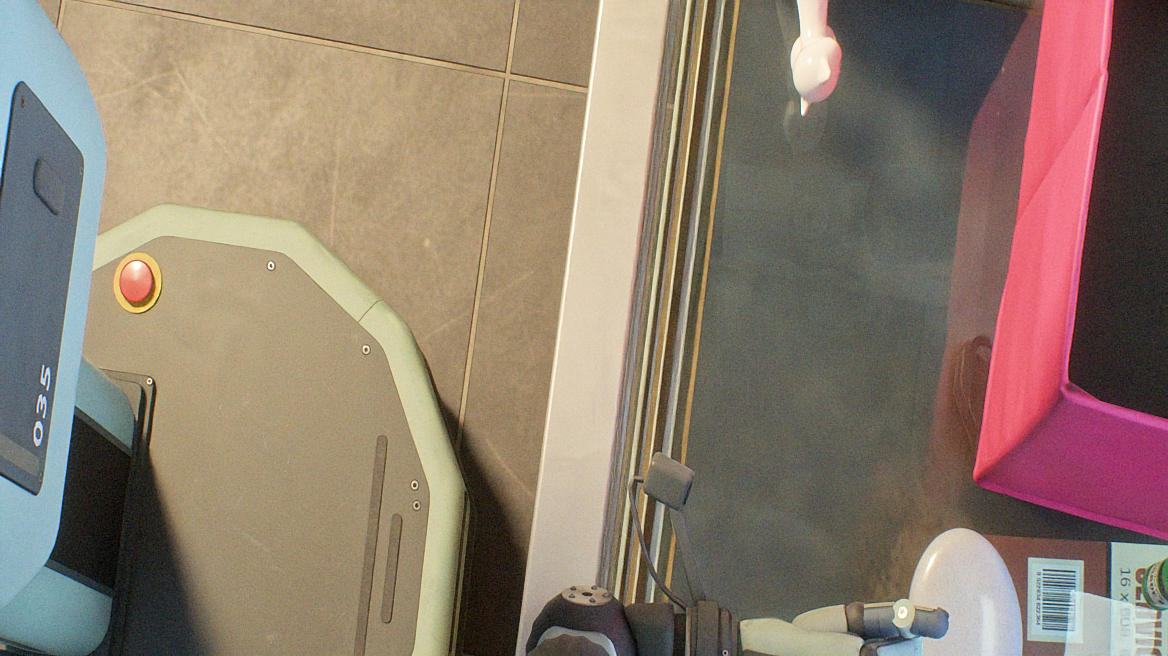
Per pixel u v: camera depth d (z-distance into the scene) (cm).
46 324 110.6
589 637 124.2
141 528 207.1
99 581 198.7
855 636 124.8
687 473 128.8
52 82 108.5
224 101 238.6
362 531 206.4
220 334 209.6
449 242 235.5
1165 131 136.5
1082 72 116.0
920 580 131.9
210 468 207.7
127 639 205.5
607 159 138.5
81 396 187.2
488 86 238.0
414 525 206.4
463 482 213.5
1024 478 128.1
